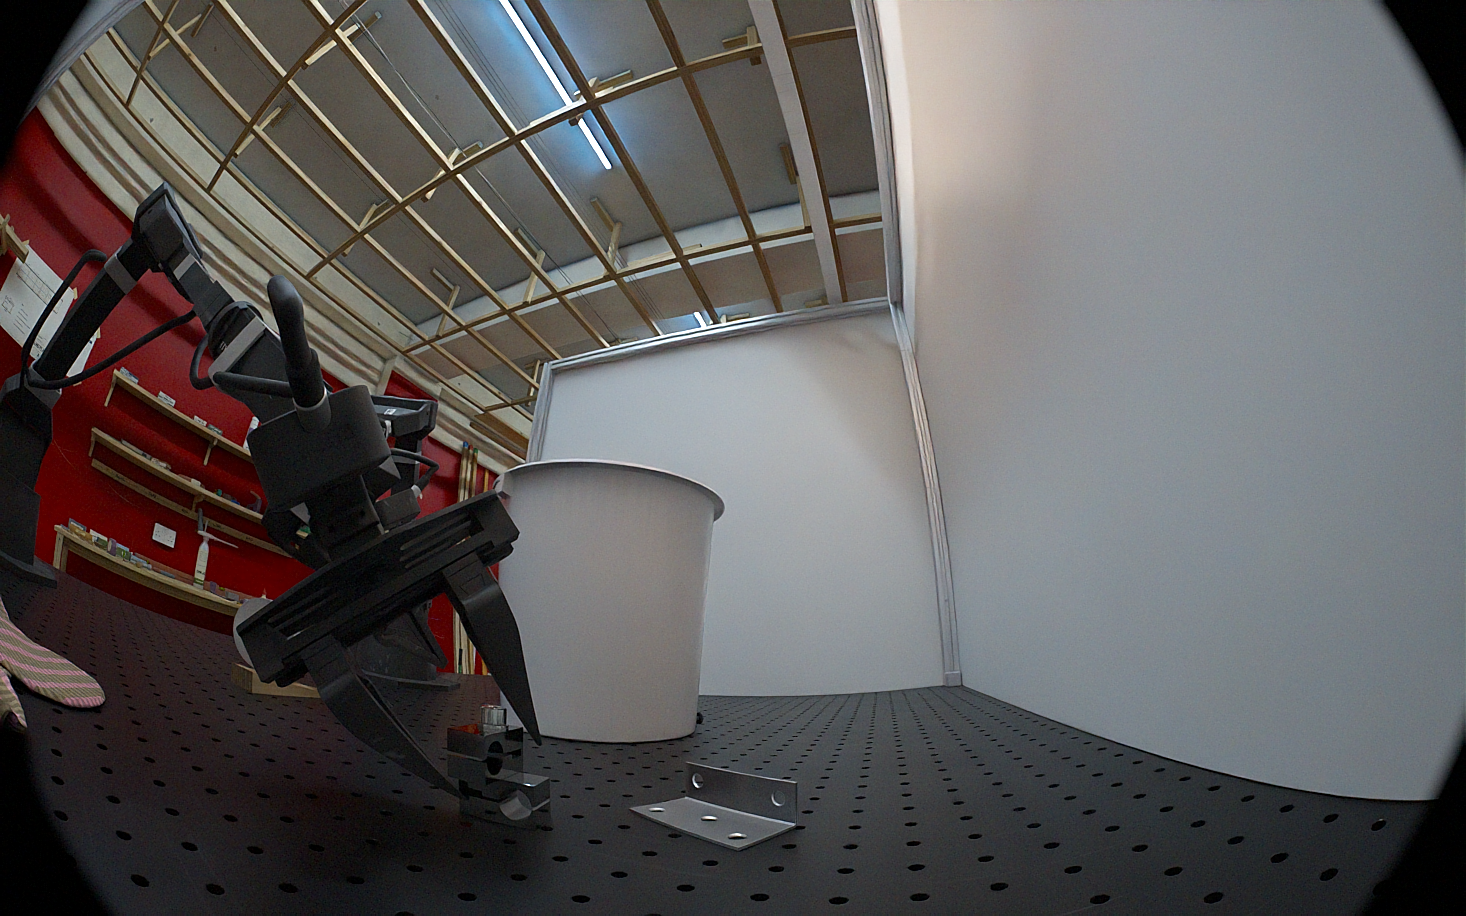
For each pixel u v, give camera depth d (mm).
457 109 1706
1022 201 292
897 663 882
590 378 1409
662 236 2600
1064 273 256
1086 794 143
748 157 2143
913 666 870
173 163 1015
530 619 416
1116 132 149
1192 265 127
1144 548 196
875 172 2194
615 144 1663
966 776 223
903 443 1063
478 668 3461
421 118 1697
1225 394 122
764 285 2575
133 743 50
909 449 1053
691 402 1268
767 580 1029
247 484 1846
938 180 519
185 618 1266
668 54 1616
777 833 169
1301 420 80
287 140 1511
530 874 112
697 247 2253
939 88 392
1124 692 203
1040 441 355
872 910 95
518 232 2465
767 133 2012
